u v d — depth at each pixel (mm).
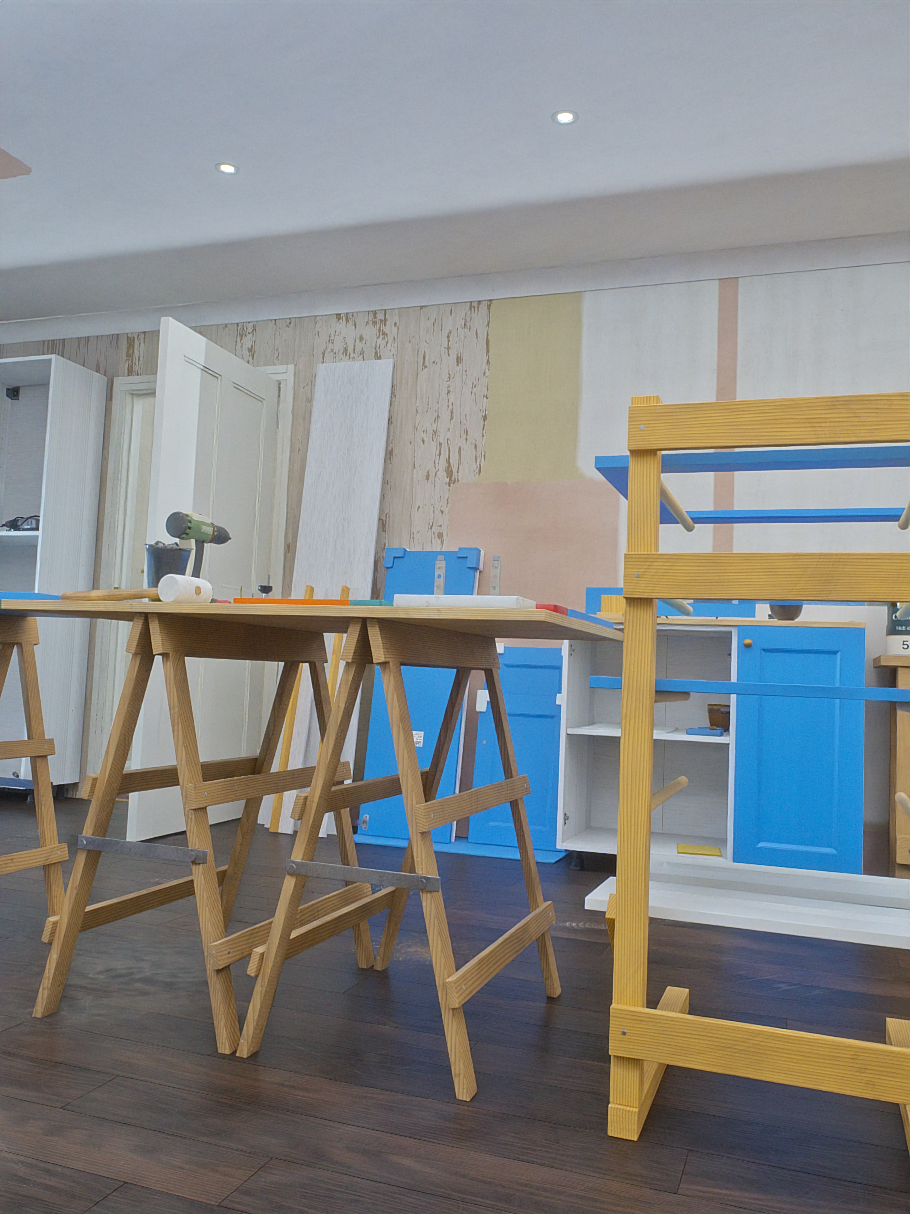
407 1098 1581
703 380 4002
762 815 3284
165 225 3937
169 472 3856
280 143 3285
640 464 1557
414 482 4388
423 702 4100
